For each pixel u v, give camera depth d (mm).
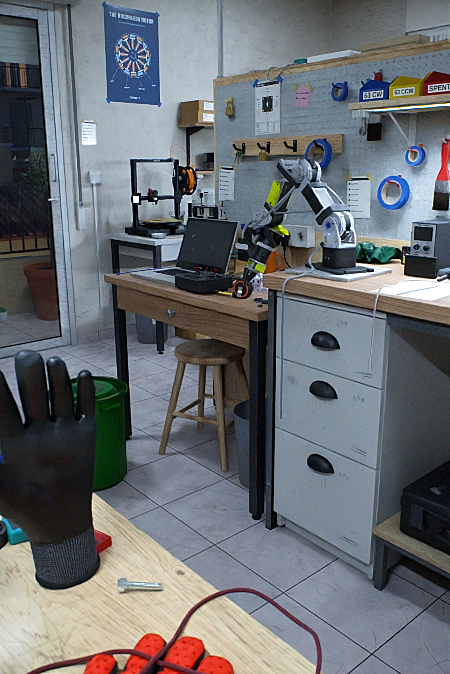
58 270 3990
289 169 1895
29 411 547
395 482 1713
